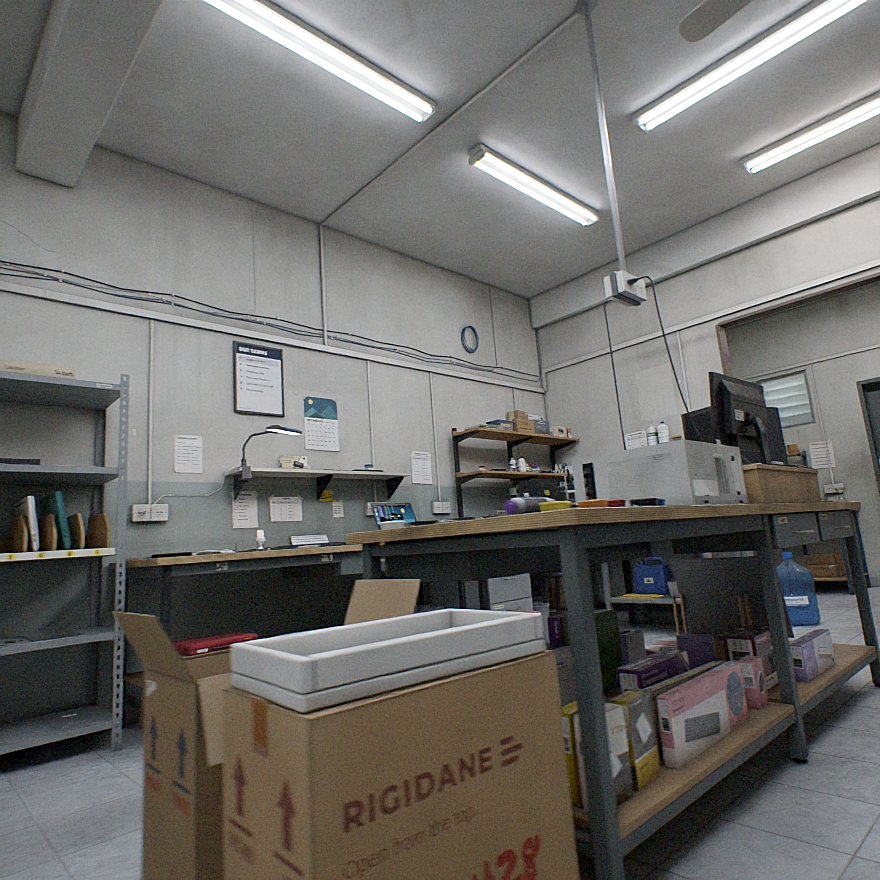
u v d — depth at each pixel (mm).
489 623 999
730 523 1734
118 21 2172
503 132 3362
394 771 818
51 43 2326
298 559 2848
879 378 5916
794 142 3549
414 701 860
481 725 933
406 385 4442
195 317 3422
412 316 4618
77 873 1457
